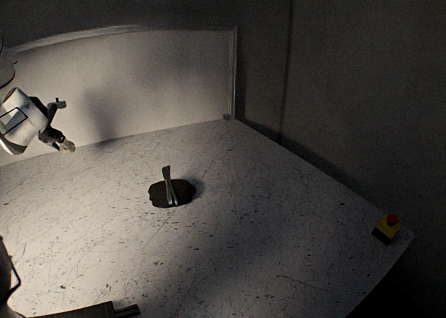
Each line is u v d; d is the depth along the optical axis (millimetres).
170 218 676
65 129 1051
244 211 714
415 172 967
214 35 1231
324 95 1467
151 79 1178
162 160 1002
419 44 772
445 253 794
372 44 1026
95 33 884
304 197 777
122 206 712
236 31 1237
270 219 680
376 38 989
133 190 795
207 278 494
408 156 995
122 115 1189
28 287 384
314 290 455
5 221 565
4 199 668
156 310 410
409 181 1009
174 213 697
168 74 1215
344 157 1428
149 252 553
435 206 865
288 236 615
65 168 914
